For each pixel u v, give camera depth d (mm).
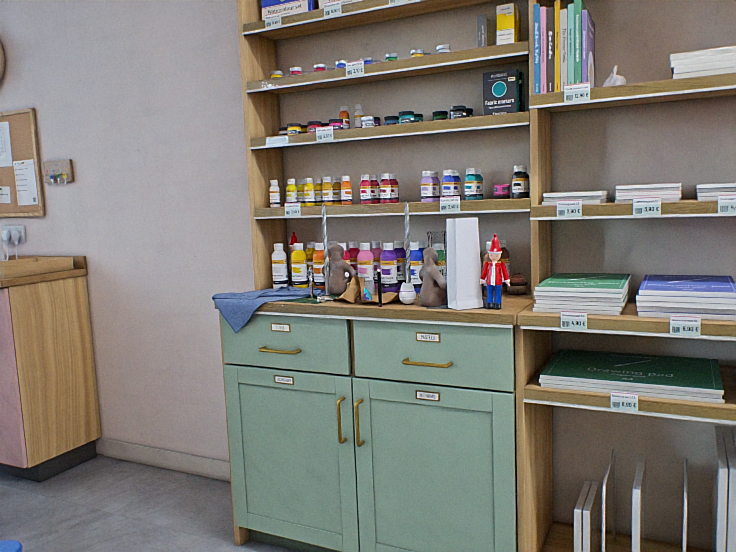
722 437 1685
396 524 1860
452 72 2030
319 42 2229
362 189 2065
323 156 2280
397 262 2105
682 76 1515
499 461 1687
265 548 2153
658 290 1494
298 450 1987
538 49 1662
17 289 2629
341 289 2005
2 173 3088
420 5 1948
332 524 1964
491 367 1667
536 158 1760
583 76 1621
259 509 2090
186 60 2512
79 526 2355
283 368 1973
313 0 2124
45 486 2710
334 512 1955
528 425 1713
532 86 1740
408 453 1812
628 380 1572
